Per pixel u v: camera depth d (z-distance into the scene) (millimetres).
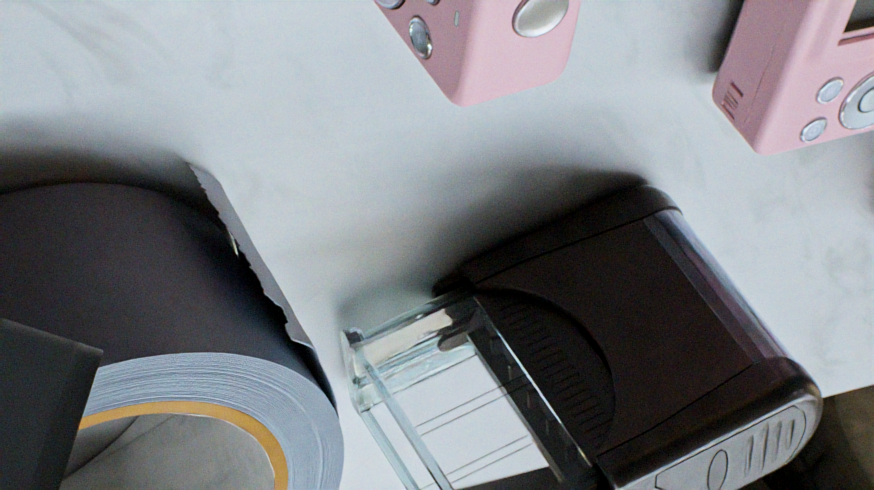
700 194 501
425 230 460
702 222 511
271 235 437
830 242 547
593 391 454
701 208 506
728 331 456
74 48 372
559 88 446
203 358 377
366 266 460
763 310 556
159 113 395
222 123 405
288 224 437
